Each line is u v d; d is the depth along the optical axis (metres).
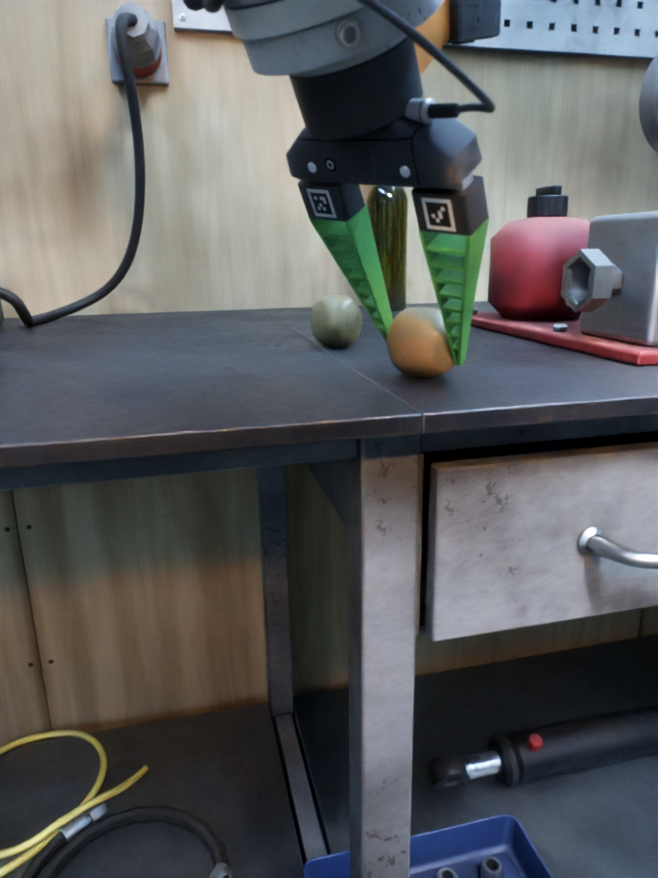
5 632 1.041
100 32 0.848
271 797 0.956
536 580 0.435
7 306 0.911
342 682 1.228
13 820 0.923
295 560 1.132
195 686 1.153
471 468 0.399
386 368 0.473
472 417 0.349
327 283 1.011
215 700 1.171
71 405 0.371
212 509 1.069
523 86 1.000
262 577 1.126
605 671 1.229
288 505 1.100
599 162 1.064
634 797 0.946
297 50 0.267
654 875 0.828
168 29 0.865
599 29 0.986
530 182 1.045
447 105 0.291
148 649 1.111
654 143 0.467
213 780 0.988
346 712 1.130
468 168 0.307
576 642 1.343
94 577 1.052
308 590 1.155
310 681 1.210
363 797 0.470
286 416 0.339
